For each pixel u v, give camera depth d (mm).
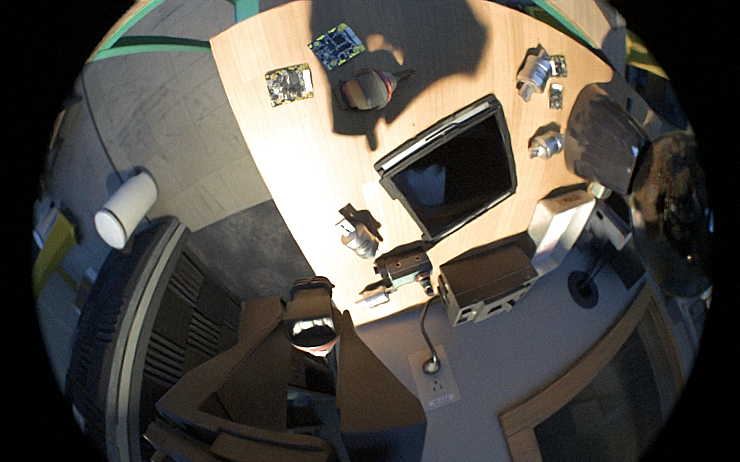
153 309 639
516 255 290
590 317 288
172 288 907
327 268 264
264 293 1707
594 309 295
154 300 663
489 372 299
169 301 846
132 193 576
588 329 274
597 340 247
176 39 127
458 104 144
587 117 123
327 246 237
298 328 86
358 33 93
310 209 197
